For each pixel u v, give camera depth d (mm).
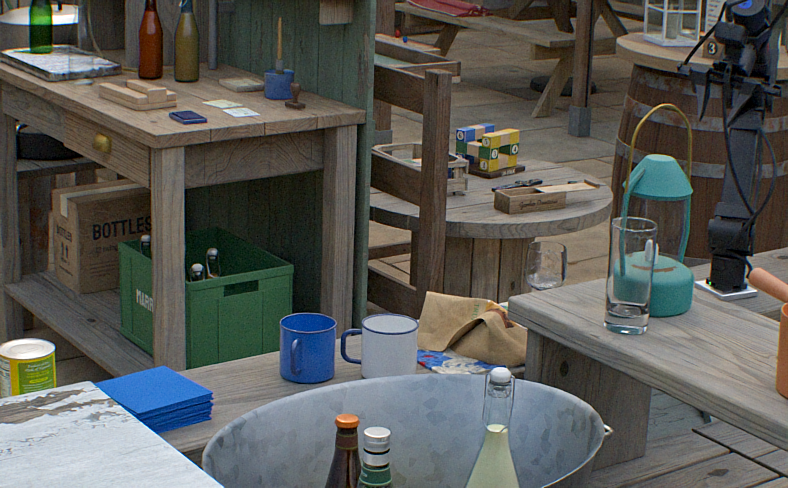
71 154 4715
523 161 4758
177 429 2016
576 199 4356
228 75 4183
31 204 5157
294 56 4031
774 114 4581
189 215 4686
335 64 3871
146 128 3537
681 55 4557
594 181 4322
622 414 2328
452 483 2062
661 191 2079
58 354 4585
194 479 1548
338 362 2263
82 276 4476
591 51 7486
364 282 3945
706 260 4659
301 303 4213
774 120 4578
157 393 2028
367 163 3837
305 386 2172
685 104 4557
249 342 3932
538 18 9204
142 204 4518
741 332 2082
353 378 2206
